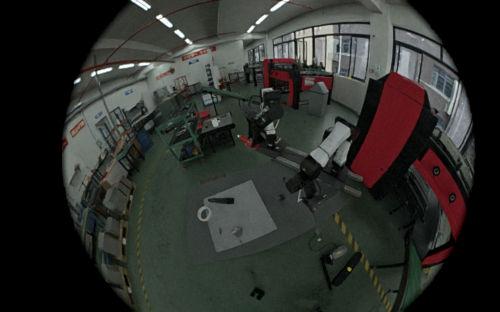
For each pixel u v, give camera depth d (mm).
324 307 334
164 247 762
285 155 987
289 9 1959
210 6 1167
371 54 1370
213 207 638
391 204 944
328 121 2510
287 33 3903
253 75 5025
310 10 1822
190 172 1661
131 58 1258
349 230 905
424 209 403
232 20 2591
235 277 673
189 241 465
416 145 456
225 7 1275
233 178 799
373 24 716
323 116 2700
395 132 649
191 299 360
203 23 2104
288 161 840
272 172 817
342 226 958
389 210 899
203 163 1793
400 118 556
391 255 477
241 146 2032
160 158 1994
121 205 828
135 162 1693
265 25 3738
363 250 690
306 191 471
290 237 501
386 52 978
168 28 1279
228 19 2410
